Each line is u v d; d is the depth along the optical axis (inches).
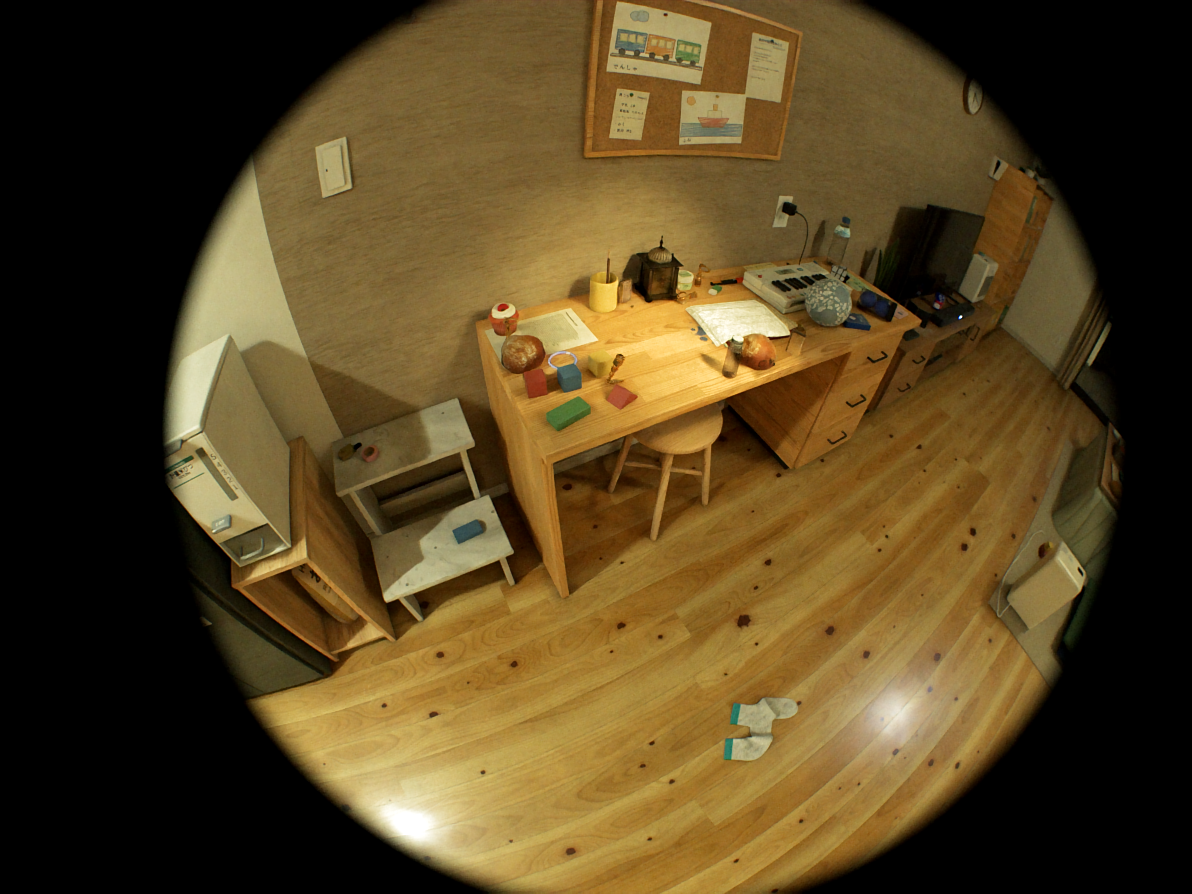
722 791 36.60
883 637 50.20
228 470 21.00
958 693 43.16
